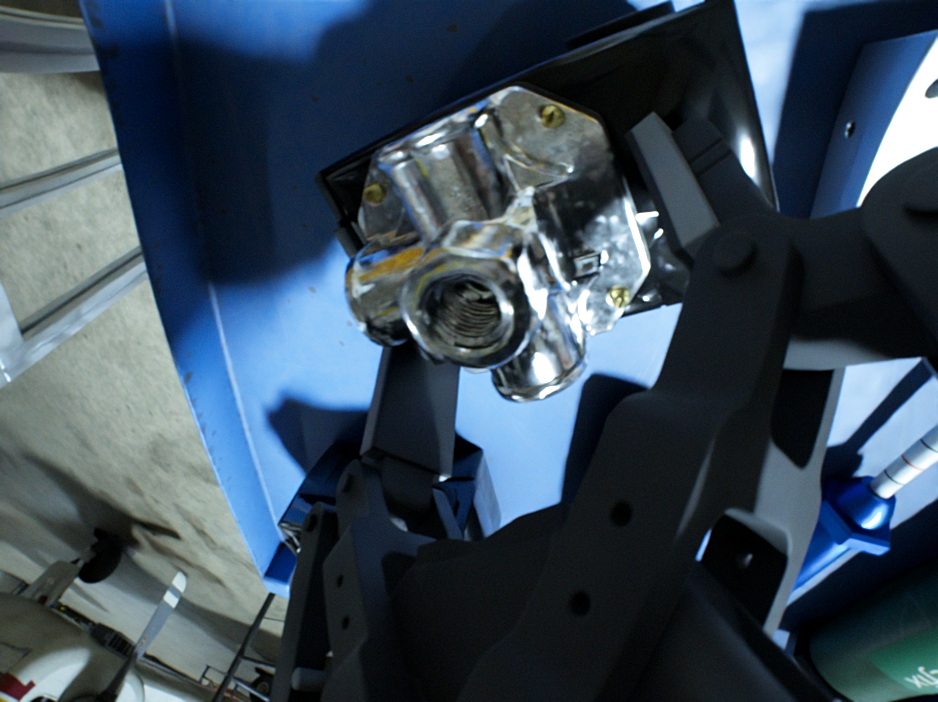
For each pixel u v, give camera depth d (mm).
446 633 59
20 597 2408
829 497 174
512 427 216
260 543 321
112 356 1789
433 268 70
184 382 209
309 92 147
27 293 1719
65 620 2212
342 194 105
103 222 1347
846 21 97
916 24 94
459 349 78
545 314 87
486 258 67
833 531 167
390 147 71
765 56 106
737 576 52
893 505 155
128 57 129
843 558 214
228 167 172
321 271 192
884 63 90
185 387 211
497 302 86
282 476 296
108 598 5774
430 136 69
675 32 68
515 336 73
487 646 52
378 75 139
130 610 5710
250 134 161
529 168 78
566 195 87
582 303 100
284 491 307
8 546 6176
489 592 57
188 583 3531
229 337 230
